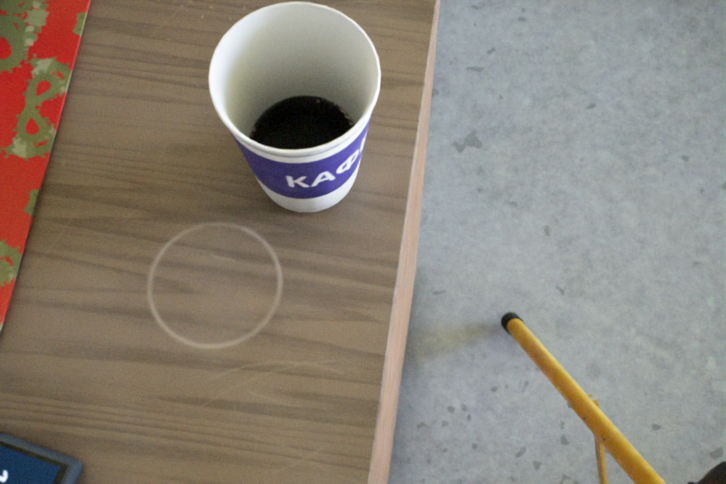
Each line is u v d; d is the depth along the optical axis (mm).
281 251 558
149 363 538
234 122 522
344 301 548
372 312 546
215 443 523
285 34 519
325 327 543
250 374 535
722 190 1386
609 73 1449
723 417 1283
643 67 1452
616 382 1300
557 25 1477
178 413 529
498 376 1304
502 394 1296
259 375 535
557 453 1270
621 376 1302
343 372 535
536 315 1331
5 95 589
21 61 596
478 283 1347
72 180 575
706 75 1445
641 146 1410
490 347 1317
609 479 1259
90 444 524
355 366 536
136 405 531
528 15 1484
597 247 1361
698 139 1412
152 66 599
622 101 1434
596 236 1367
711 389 1295
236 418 528
